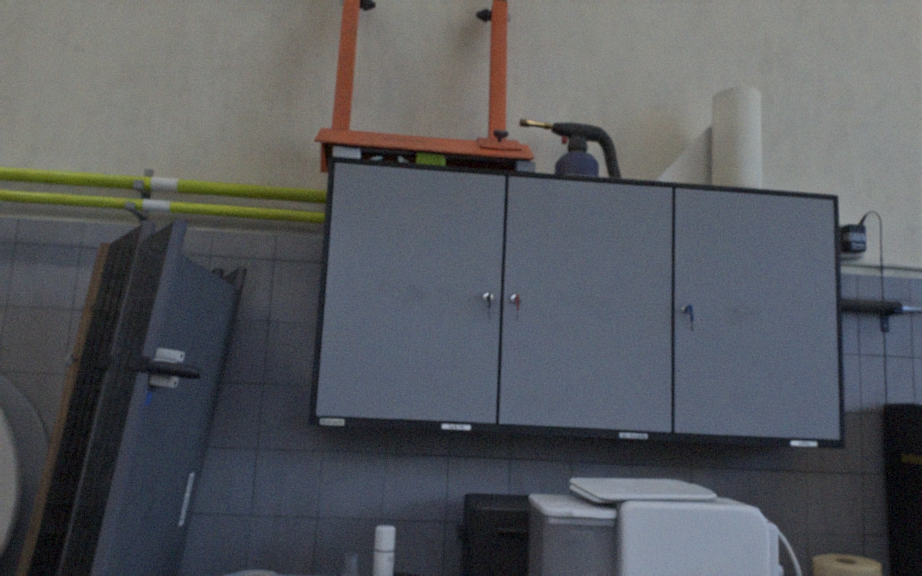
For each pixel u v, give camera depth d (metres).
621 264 1.584
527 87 1.836
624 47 1.877
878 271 1.856
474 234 1.562
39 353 1.624
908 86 1.941
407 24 1.829
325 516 1.633
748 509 1.208
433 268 1.543
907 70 1.948
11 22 1.733
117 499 1.091
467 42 1.837
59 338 1.633
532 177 1.597
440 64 1.822
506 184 1.587
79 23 1.748
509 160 1.645
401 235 1.546
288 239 1.714
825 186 1.876
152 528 1.293
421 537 1.646
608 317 1.564
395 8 1.832
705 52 1.897
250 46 1.781
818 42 1.934
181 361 1.172
